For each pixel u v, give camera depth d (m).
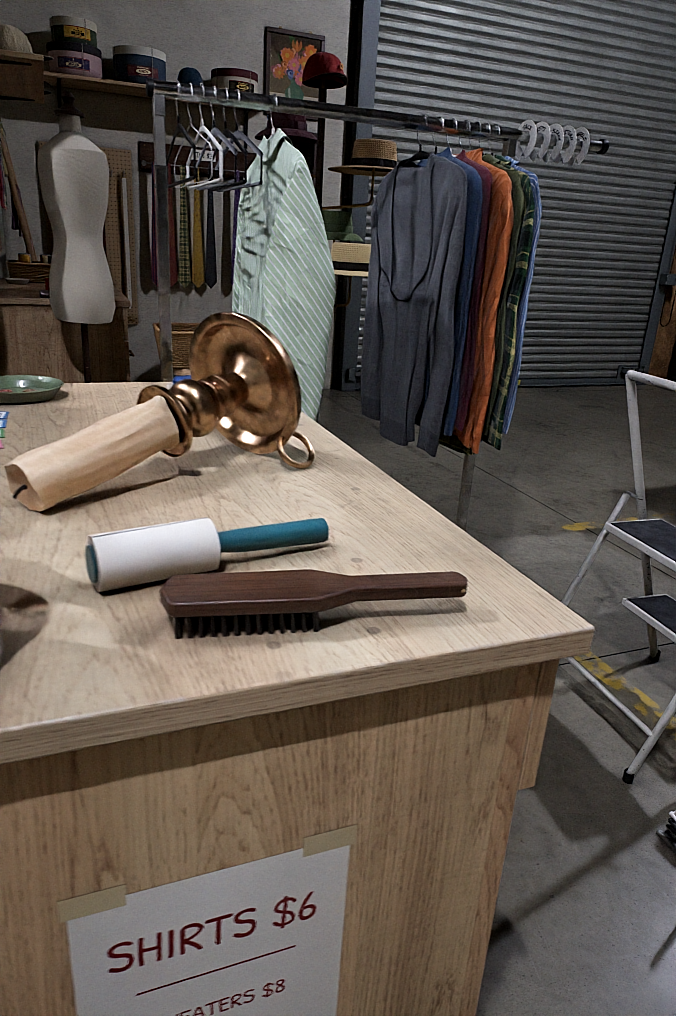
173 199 4.865
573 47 5.440
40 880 0.477
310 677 0.481
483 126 1.772
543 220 5.873
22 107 4.376
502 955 1.217
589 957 1.223
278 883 0.559
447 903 0.648
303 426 1.118
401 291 1.877
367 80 4.954
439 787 0.589
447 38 5.086
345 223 3.126
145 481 0.832
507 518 3.209
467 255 1.667
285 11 4.710
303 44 4.808
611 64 5.600
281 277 1.503
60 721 0.424
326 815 0.552
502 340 1.743
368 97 4.997
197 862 0.521
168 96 1.506
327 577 0.553
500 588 0.621
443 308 1.682
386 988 0.660
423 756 0.569
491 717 0.581
